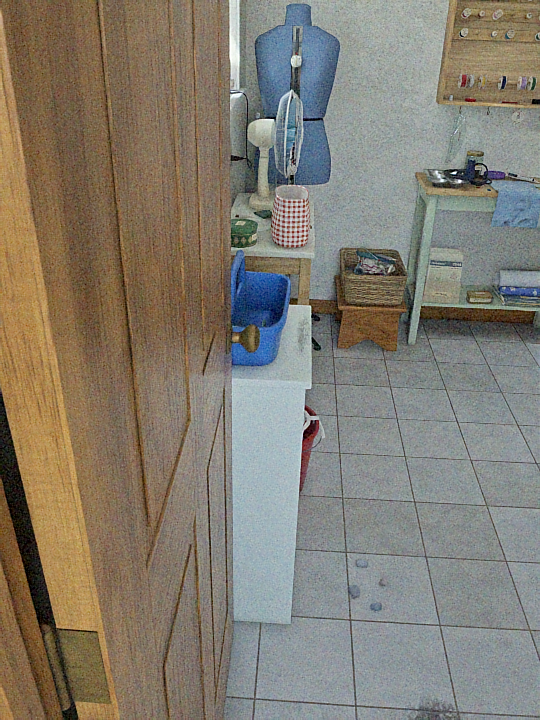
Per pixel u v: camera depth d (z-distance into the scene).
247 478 1.464
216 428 1.080
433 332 3.300
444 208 2.820
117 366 0.438
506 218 2.785
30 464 0.361
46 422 0.345
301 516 2.087
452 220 3.170
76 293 0.348
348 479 2.256
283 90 2.593
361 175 3.088
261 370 1.356
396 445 2.438
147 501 0.562
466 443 2.457
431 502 2.160
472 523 2.071
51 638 0.431
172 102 0.592
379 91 2.890
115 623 0.463
